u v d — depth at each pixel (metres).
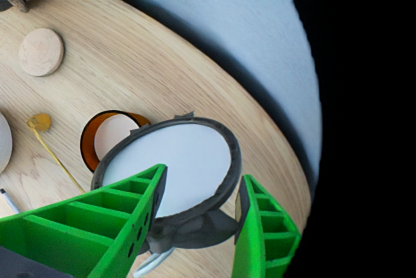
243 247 0.053
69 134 0.420
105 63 0.379
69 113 0.420
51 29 0.435
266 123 0.230
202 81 0.292
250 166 0.247
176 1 0.269
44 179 0.451
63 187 0.428
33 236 0.073
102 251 0.059
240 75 0.303
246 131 0.252
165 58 0.323
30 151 0.467
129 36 0.353
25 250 0.077
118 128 0.323
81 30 0.401
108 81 0.378
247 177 0.077
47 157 0.446
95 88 0.391
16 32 0.481
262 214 0.050
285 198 0.197
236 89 0.260
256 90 0.281
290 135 0.237
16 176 0.488
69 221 0.081
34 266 0.052
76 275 0.067
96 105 0.391
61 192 0.430
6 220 0.072
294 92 0.145
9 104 0.494
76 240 0.063
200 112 0.296
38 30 0.431
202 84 0.292
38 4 0.449
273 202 0.053
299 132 0.185
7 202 0.503
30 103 0.465
